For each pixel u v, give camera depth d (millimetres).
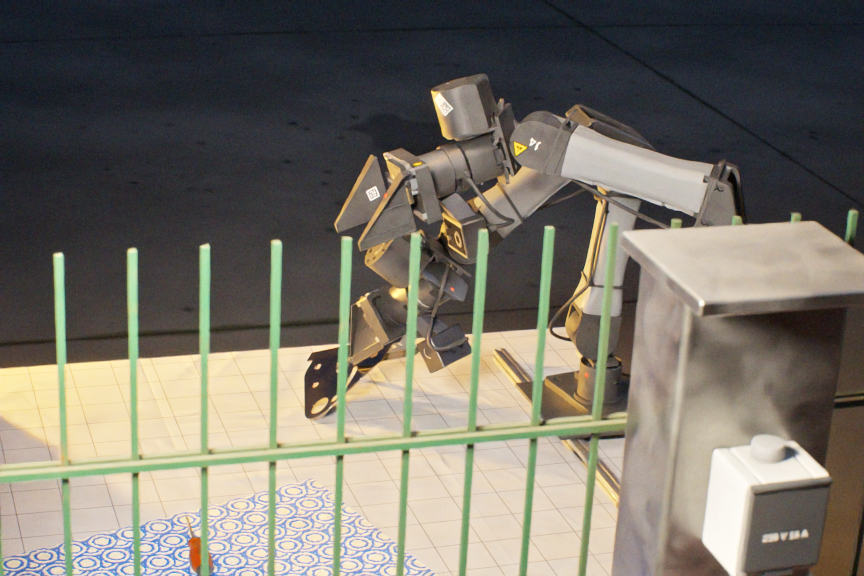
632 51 7955
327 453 1323
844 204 6083
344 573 2213
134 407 1272
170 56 7485
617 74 7558
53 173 5975
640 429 1337
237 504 2364
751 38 8333
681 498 1303
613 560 1402
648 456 1326
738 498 1259
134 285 1240
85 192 5808
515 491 2443
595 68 7633
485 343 2913
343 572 2216
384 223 2160
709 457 1298
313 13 8338
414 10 8494
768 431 1305
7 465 1269
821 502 1263
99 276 5127
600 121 2460
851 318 5108
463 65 7563
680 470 1294
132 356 1258
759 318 1268
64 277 5106
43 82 7030
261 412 2633
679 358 1265
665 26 8459
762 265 1261
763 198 6095
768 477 1255
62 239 5393
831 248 1302
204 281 1254
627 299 5161
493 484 2459
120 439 2527
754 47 8166
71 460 1282
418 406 2680
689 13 8759
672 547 1317
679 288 1221
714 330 1261
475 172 2204
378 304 2580
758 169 6404
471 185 2199
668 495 1301
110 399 2647
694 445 1290
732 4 9021
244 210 5715
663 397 1294
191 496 2382
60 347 1240
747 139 6753
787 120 7036
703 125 6899
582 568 1433
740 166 6425
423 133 6603
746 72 7719
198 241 5433
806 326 1282
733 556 1271
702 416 1283
